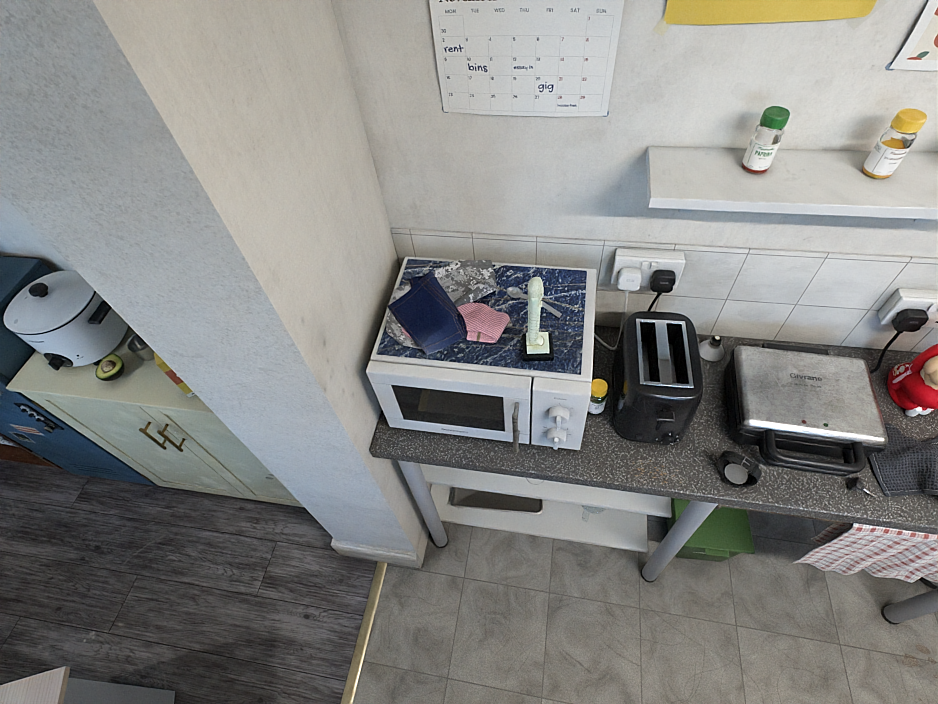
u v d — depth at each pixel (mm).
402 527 1628
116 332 1548
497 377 1041
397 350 1095
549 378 1030
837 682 1654
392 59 941
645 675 1701
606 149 1008
